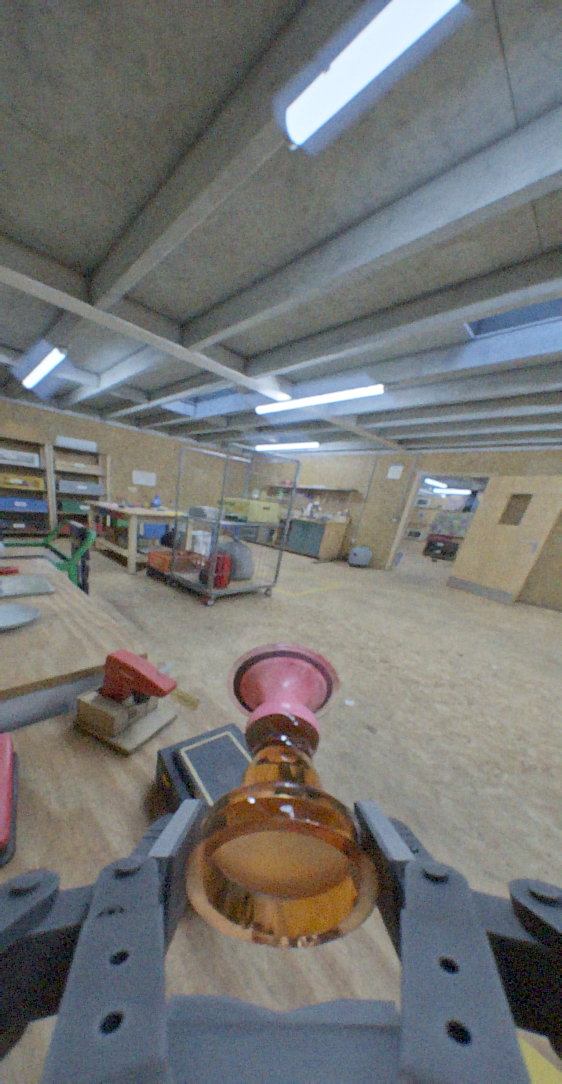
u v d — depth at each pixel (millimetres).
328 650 2138
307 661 190
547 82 819
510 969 55
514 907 61
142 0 756
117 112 989
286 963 240
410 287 1607
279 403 3194
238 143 920
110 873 68
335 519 5812
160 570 3199
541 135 891
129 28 805
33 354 2972
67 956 58
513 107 875
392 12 612
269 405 3293
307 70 746
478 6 710
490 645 2545
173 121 997
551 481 3557
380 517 5339
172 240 1274
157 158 1114
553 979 53
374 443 4954
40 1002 54
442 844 944
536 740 1457
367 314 1866
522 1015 53
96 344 2682
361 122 946
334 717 1462
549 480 3574
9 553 1292
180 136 1037
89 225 1439
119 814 334
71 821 322
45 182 1252
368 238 1258
